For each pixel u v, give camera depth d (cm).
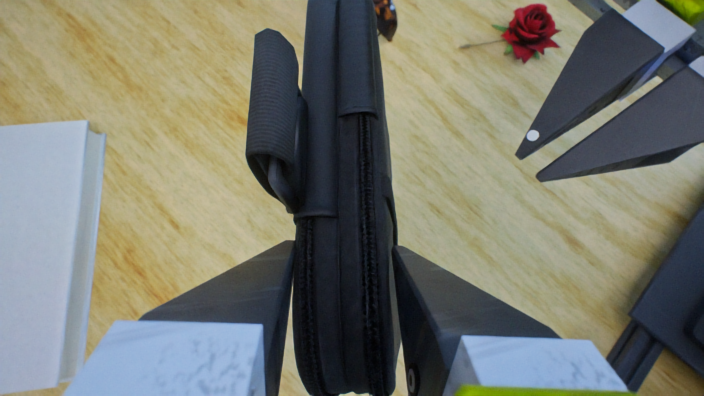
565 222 33.9
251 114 9.2
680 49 14.9
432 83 38.0
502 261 32.5
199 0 39.9
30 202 29.4
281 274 9.4
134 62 37.1
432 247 32.6
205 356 5.1
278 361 8.6
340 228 11.6
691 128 12.8
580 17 41.5
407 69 38.4
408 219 33.3
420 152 35.5
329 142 12.9
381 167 13.1
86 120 31.9
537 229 33.6
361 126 13.1
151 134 34.8
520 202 34.3
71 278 28.8
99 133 34.6
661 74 15.7
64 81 36.1
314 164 12.5
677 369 30.4
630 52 13.8
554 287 32.0
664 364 30.5
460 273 32.0
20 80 35.9
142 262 31.1
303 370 10.9
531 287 31.9
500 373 5.4
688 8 13.3
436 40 39.7
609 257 33.1
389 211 14.0
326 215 11.6
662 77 16.6
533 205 34.3
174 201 32.9
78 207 29.6
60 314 27.0
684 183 35.7
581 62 14.5
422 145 35.7
